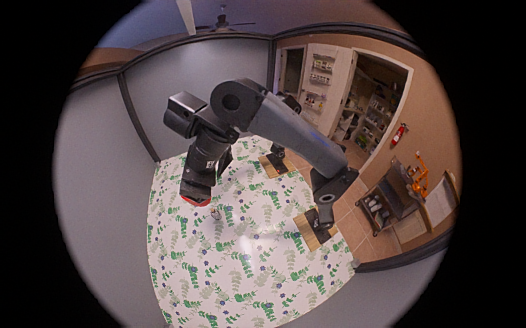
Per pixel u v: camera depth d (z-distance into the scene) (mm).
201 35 267
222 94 113
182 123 150
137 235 315
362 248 853
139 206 416
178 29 979
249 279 340
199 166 204
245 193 619
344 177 159
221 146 185
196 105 147
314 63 1258
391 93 1000
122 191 306
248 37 365
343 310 114
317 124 2041
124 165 350
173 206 533
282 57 2169
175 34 1189
